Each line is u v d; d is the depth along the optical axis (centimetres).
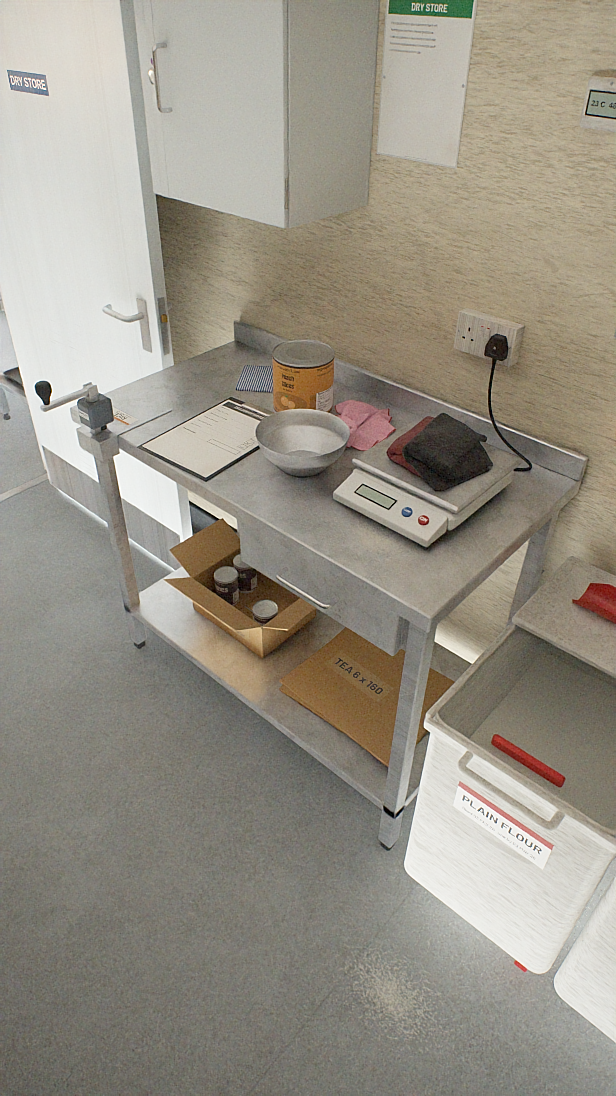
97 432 173.4
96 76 173.9
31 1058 149.1
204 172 158.4
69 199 205.5
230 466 163.1
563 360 152.4
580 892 130.5
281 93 135.2
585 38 121.8
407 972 163.4
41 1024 154.1
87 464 279.1
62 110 188.9
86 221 204.9
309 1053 150.7
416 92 146.5
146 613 225.2
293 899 176.2
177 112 155.5
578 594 158.9
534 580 175.5
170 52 148.9
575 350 149.5
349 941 168.6
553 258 143.7
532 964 152.8
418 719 153.4
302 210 152.0
